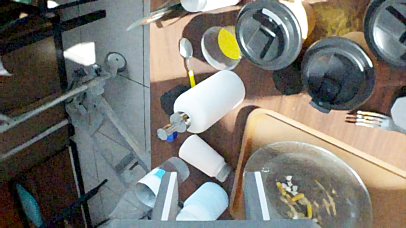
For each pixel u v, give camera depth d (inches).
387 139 21.07
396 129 20.17
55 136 95.32
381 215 23.35
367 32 15.22
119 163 76.58
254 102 25.74
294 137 24.88
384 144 21.32
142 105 80.98
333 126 22.92
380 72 19.65
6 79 76.18
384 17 14.53
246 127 26.00
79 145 106.78
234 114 27.27
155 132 33.64
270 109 25.21
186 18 25.93
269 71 23.94
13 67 76.64
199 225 6.40
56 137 95.75
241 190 30.05
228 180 30.79
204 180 32.60
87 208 123.30
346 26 19.68
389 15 14.37
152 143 34.64
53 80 87.96
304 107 23.58
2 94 76.64
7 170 85.03
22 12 85.66
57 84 89.53
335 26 20.06
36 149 91.10
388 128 20.61
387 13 14.38
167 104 28.31
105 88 86.41
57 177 104.33
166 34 27.68
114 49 78.34
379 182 22.44
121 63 75.99
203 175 32.38
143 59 74.39
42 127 90.34
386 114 20.47
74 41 85.82
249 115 25.38
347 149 22.04
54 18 84.12
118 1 71.32
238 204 31.02
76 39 85.00
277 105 24.74
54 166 101.76
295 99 23.72
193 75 27.93
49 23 80.45
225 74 25.14
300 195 26.09
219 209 30.53
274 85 24.19
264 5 17.54
